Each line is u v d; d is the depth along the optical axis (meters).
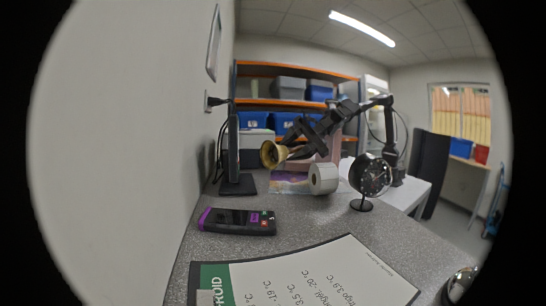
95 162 0.071
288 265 0.210
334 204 0.417
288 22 1.777
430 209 1.140
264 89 2.358
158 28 0.140
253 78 2.296
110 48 0.066
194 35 0.307
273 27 1.947
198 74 0.417
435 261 0.107
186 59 0.292
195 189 0.414
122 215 0.099
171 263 0.177
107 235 0.067
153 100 0.180
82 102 0.051
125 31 0.077
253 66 1.880
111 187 0.091
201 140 0.516
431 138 1.144
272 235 0.289
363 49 2.198
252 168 0.755
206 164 0.596
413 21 0.856
